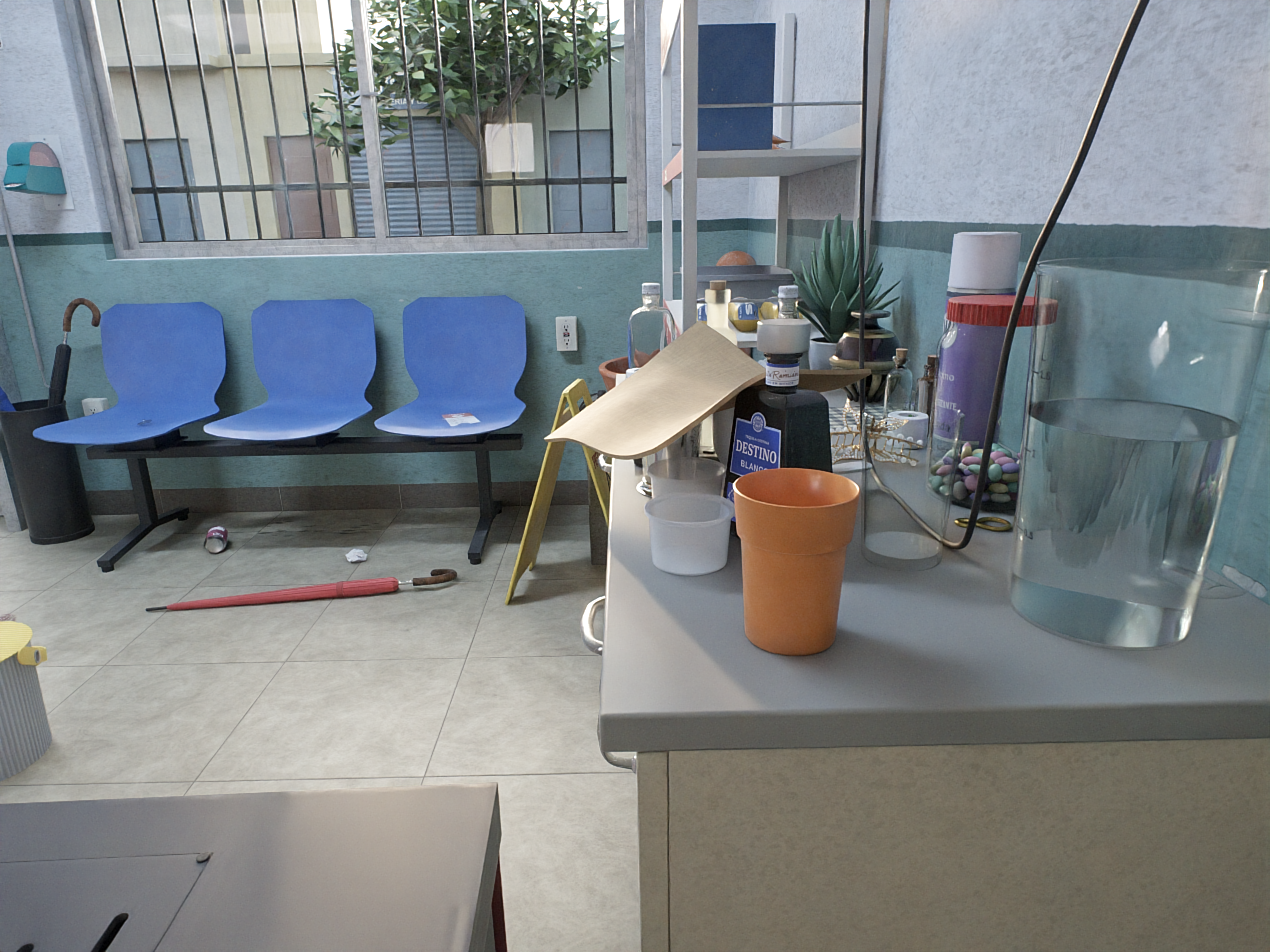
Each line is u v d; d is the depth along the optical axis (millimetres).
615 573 619
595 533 2563
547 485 2356
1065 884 486
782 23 2164
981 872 483
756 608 499
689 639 520
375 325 2937
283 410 2855
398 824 583
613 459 910
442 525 2969
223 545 2751
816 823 471
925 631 524
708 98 1393
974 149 1000
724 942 498
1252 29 556
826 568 479
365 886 529
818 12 1770
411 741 1740
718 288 880
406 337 2865
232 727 1802
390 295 2905
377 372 2988
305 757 1696
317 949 484
